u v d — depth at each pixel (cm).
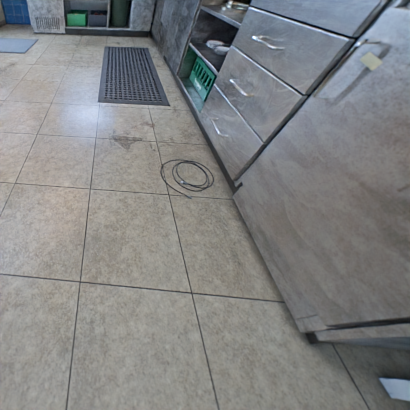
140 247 79.5
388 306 39.7
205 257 77.0
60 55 242.3
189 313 64.6
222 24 143.0
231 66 95.5
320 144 54.0
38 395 52.0
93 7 331.2
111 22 305.3
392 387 52.3
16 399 51.5
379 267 41.3
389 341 44.5
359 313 43.9
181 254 77.7
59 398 51.7
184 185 102.0
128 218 88.5
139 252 78.1
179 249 79.1
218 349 58.7
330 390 53.2
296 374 55.2
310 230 55.2
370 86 44.5
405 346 47.8
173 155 117.9
